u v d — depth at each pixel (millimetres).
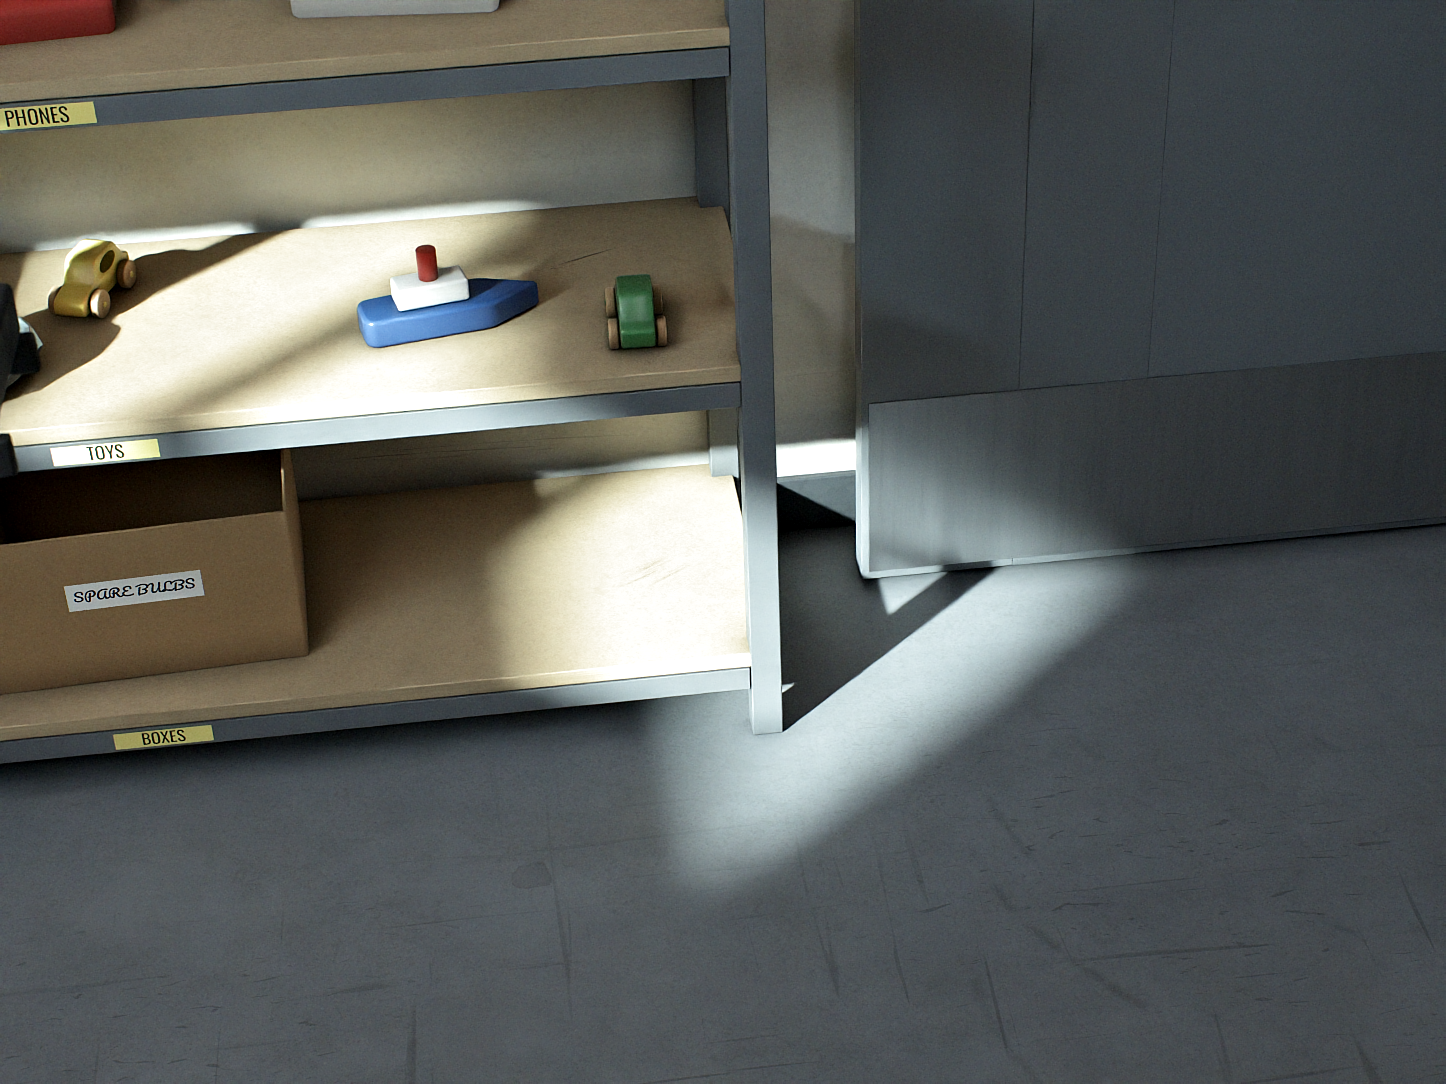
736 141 2468
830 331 3103
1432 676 2941
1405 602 3069
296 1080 2455
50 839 2776
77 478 2982
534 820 2775
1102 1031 2474
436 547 3027
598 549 3012
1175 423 3059
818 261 3046
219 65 2364
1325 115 2850
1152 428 3059
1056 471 3077
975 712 2913
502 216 2928
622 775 2837
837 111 2937
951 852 2707
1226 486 3122
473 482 3162
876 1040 2474
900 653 3015
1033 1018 2493
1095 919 2611
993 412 3018
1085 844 2711
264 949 2614
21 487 2975
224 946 2620
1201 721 2884
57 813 2814
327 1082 2451
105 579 2744
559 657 2829
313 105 2392
